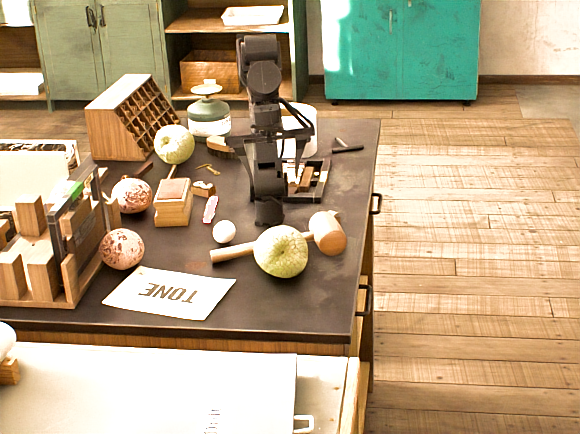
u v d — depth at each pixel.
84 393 1.387
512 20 5.452
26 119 5.421
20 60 6.007
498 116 5.081
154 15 5.129
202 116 2.337
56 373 1.439
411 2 4.980
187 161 2.255
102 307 1.622
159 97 2.493
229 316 1.575
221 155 2.264
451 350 2.998
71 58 5.316
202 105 2.352
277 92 1.677
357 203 1.980
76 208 1.679
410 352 2.999
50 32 5.261
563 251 3.590
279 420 1.248
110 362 1.461
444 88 5.174
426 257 3.598
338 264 1.729
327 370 1.415
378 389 2.821
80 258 1.702
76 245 1.672
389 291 3.368
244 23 5.163
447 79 5.147
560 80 5.556
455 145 4.705
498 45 5.533
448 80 5.149
